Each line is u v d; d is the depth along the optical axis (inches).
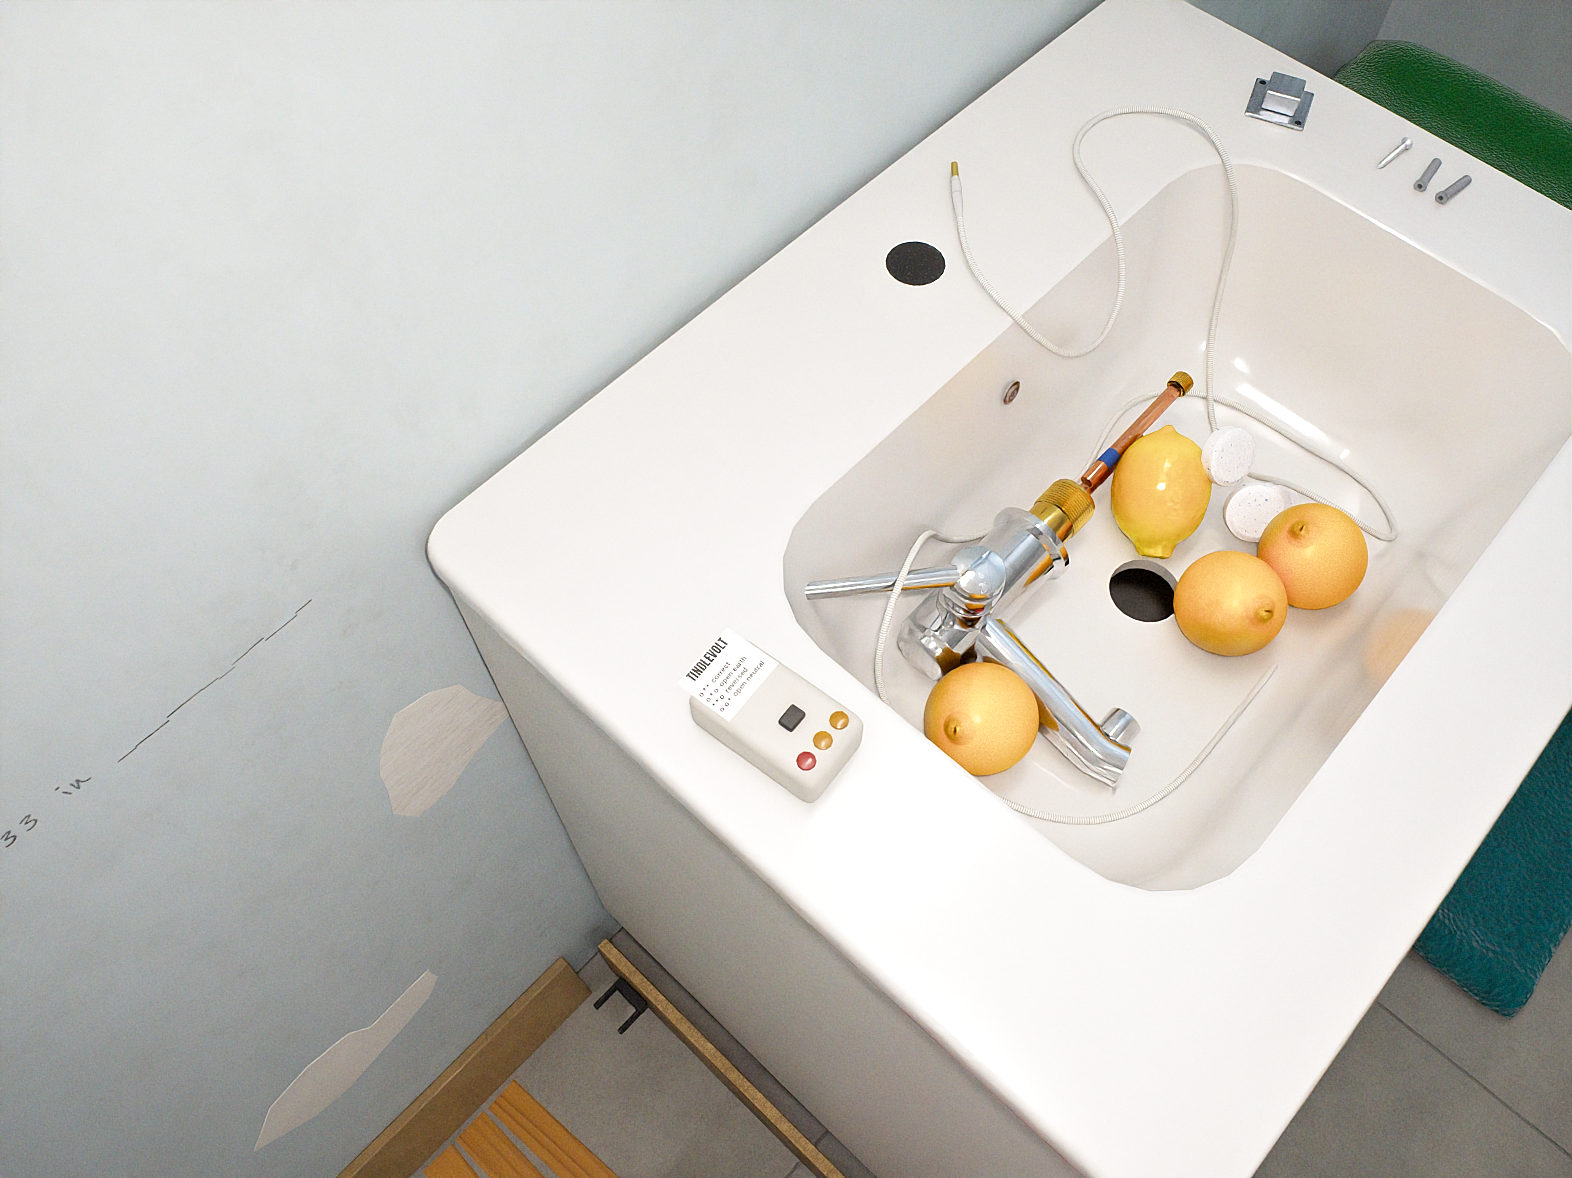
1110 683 29.22
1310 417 32.55
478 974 44.20
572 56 20.77
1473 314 28.80
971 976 20.68
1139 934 21.00
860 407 26.45
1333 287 30.84
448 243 21.29
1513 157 44.10
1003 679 26.57
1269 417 32.84
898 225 29.05
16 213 15.25
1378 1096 50.03
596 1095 50.54
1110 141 30.45
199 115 16.34
